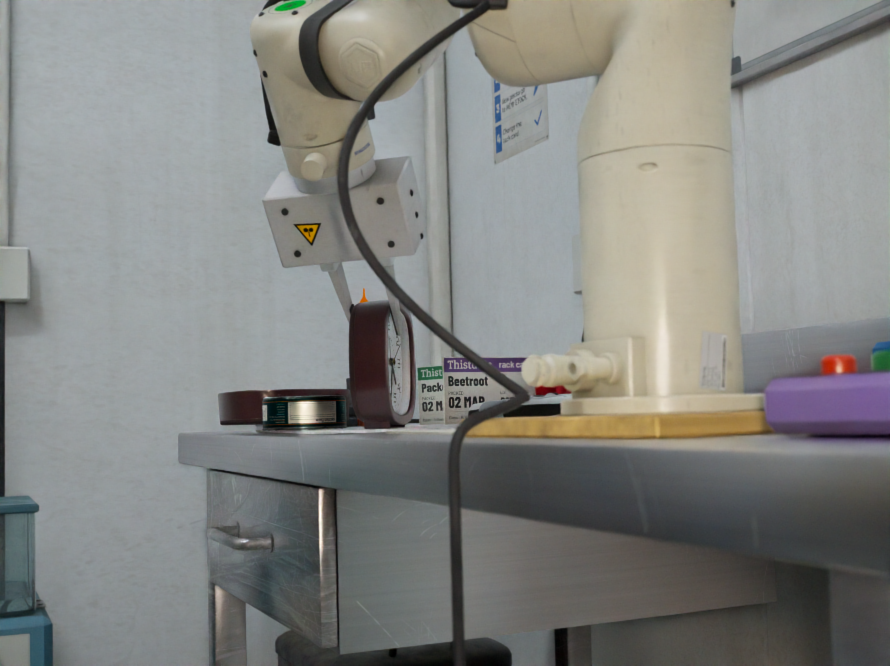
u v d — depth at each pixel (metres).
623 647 1.599
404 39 0.802
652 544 1.090
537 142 1.842
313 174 0.884
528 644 1.862
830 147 1.226
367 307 1.004
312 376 2.059
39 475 1.850
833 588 0.405
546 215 1.815
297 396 1.076
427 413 1.385
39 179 1.887
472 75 2.076
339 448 0.830
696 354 0.629
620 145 0.644
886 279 1.151
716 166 0.646
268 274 2.039
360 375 0.984
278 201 0.930
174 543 1.932
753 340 1.279
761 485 0.397
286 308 2.049
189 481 1.951
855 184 1.191
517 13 0.685
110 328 1.916
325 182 0.906
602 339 0.650
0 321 1.812
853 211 1.194
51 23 1.915
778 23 1.289
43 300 1.874
